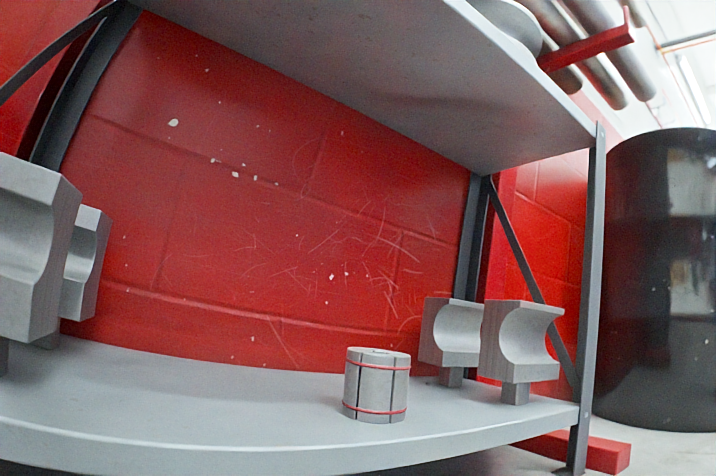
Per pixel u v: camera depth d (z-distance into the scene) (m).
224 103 0.386
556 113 0.559
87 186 0.224
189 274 0.349
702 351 0.804
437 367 0.700
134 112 0.272
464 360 0.577
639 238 0.957
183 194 0.344
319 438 0.229
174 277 0.331
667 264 0.889
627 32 0.719
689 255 0.870
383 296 0.616
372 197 0.609
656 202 0.946
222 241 0.393
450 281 0.749
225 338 0.384
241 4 0.299
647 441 0.703
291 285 0.478
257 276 0.434
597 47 0.780
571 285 1.146
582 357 0.566
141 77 0.272
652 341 0.861
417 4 0.346
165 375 0.235
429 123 0.612
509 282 0.904
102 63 0.212
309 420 0.264
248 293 0.421
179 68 0.318
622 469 0.519
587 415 0.520
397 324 0.635
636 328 0.899
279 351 0.450
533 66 0.477
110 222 0.218
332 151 0.545
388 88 0.509
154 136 0.302
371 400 0.305
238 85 0.401
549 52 0.859
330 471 0.216
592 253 0.567
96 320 0.231
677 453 0.611
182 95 0.329
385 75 0.477
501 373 0.465
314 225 0.517
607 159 1.166
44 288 0.093
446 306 0.573
